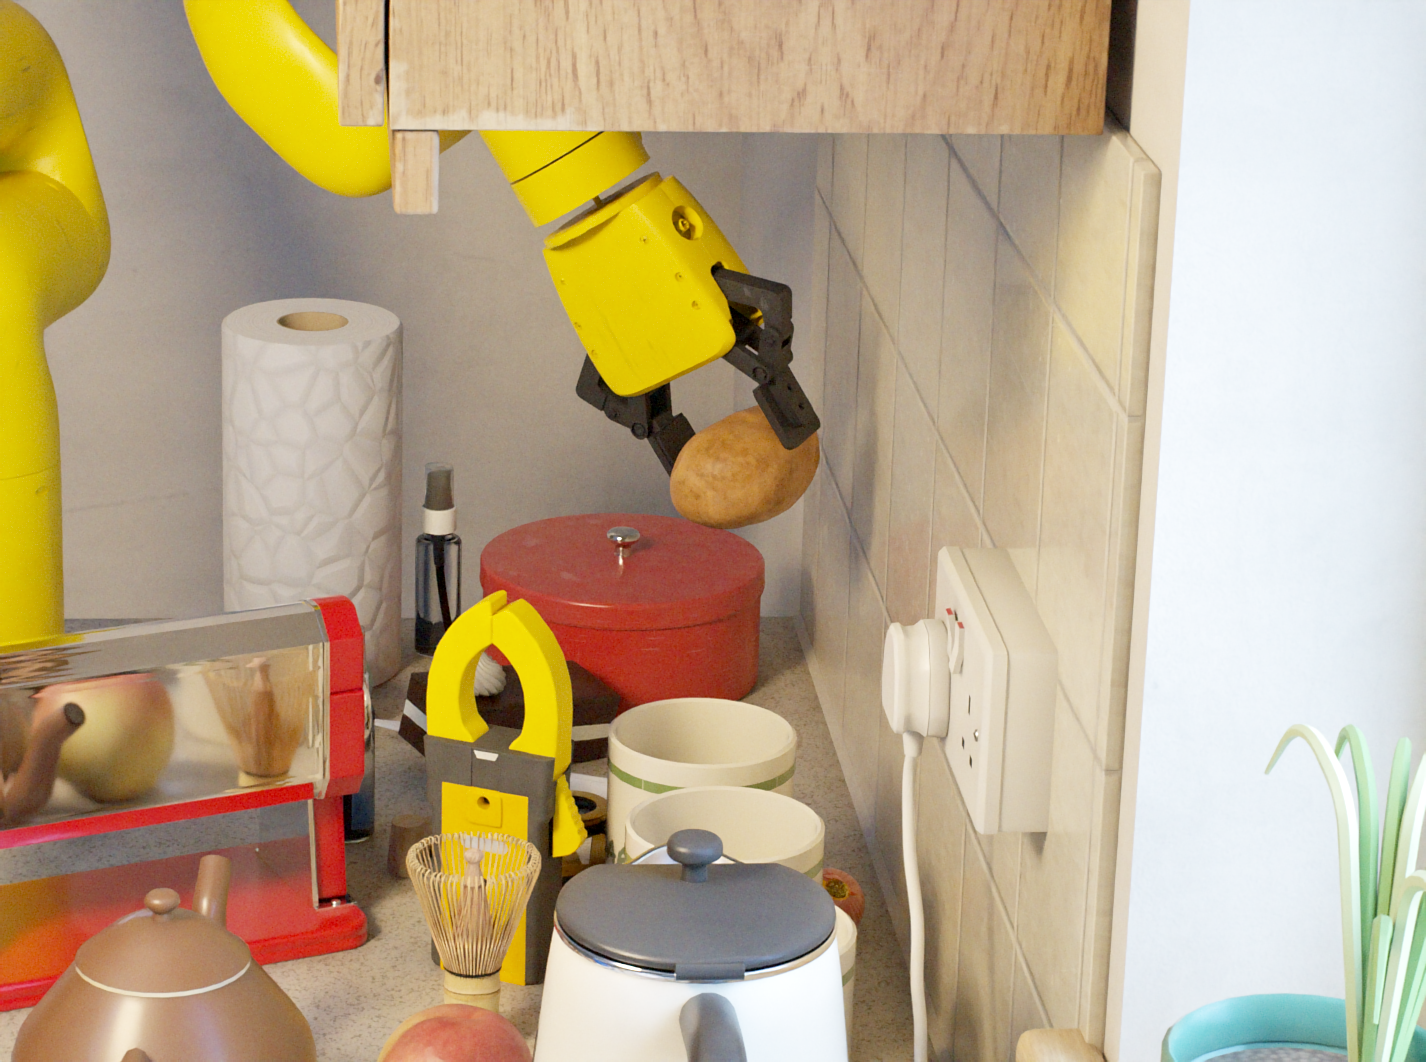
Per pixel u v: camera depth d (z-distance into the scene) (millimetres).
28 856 2286
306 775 2147
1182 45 1550
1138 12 1632
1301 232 1568
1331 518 1606
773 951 1664
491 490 3200
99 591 3198
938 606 1893
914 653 1860
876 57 1624
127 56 3067
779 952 1665
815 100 1627
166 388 3151
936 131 1635
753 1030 1664
